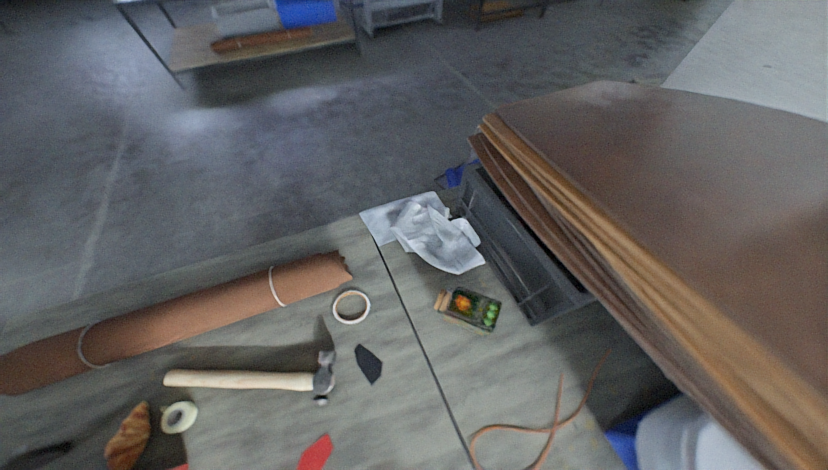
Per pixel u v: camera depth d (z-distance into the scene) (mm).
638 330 396
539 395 564
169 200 1907
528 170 505
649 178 413
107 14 4104
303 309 683
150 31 3671
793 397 259
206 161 2129
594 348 611
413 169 2005
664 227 354
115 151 2236
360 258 760
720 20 760
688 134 480
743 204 369
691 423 371
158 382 600
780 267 312
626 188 403
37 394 594
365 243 787
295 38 2881
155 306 619
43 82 2950
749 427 311
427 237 781
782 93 707
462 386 577
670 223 357
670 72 1813
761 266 314
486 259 733
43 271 1615
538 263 514
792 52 671
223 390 587
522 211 533
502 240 638
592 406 550
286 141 2239
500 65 2841
